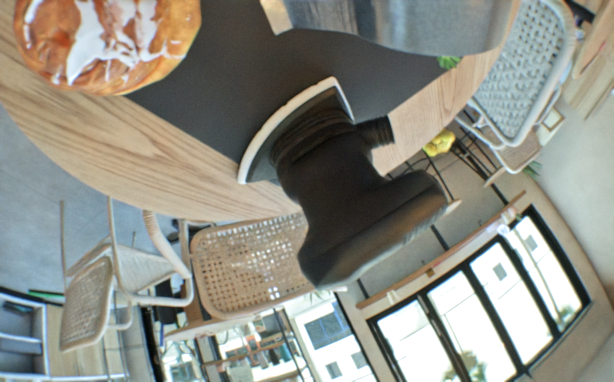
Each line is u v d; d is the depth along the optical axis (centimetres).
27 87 8.7
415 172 15.2
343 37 17.3
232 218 32.6
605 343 81.1
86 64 7.7
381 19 9.8
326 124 20.3
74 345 44.7
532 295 151.8
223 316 66.9
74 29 6.1
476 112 194.3
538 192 188.5
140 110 15.3
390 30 10.0
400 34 9.8
